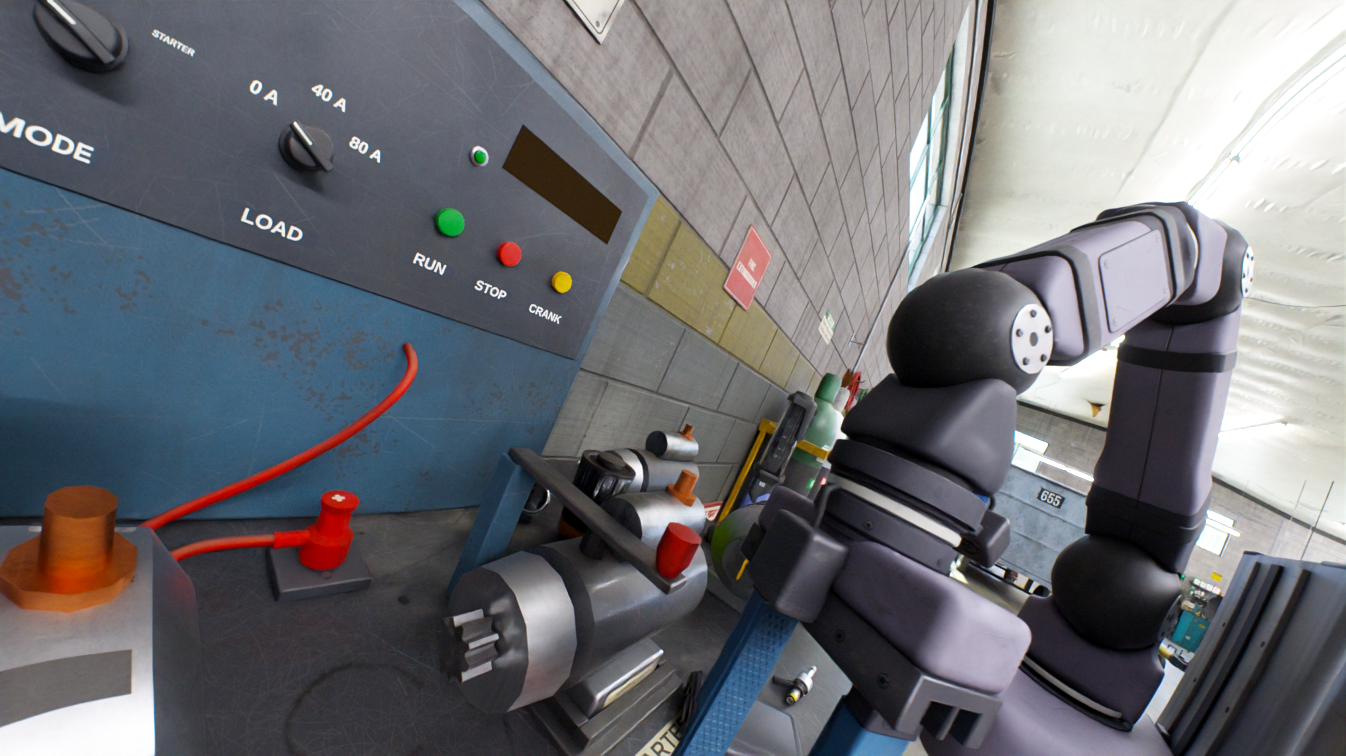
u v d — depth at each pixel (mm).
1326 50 1688
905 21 1441
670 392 1100
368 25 261
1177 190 3198
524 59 359
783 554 163
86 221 185
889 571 137
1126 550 299
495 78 345
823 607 156
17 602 69
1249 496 8727
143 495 252
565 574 271
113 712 71
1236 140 2398
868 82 1359
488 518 346
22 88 145
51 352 188
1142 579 277
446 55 309
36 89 148
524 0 465
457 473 480
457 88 326
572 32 529
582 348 566
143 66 178
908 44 1541
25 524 192
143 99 185
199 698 97
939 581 122
